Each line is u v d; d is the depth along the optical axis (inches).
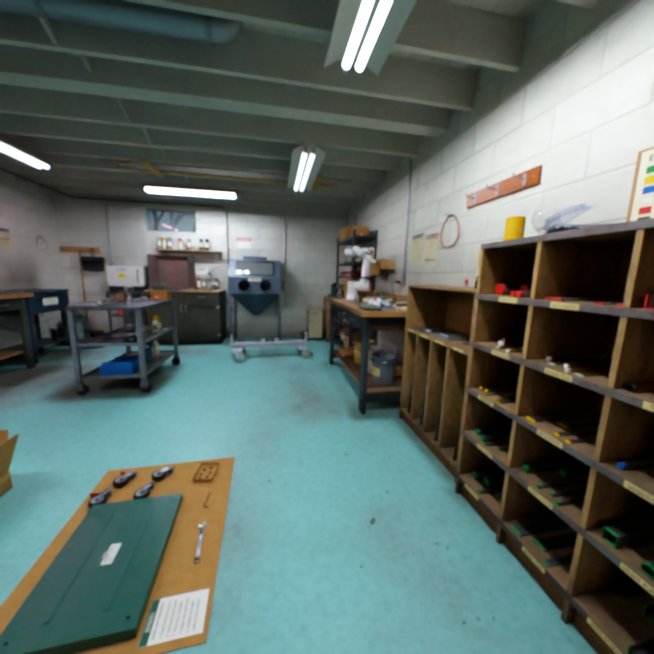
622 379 33.01
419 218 108.13
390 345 136.37
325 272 216.66
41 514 54.13
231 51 65.76
